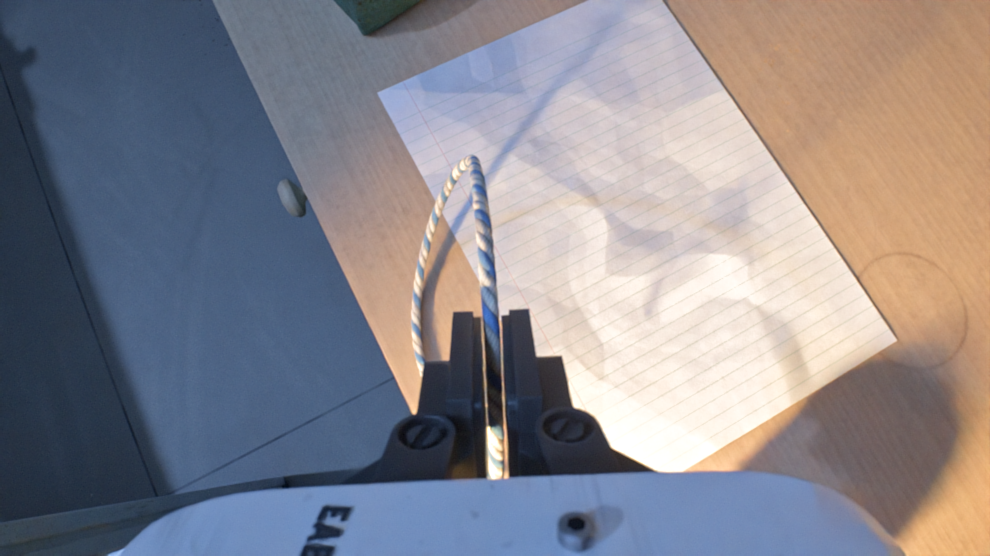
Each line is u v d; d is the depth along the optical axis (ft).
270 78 1.088
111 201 4.105
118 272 3.980
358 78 1.094
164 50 4.420
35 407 3.738
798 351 0.990
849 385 0.981
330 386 3.840
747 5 1.166
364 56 1.107
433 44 1.118
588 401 0.958
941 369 0.994
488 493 0.266
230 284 3.986
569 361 0.973
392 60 1.106
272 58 1.099
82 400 3.760
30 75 4.332
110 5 4.505
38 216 4.059
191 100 4.322
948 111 1.122
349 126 1.069
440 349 0.973
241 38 1.108
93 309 3.910
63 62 4.368
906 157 1.094
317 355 3.887
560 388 0.448
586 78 1.108
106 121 4.258
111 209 4.090
